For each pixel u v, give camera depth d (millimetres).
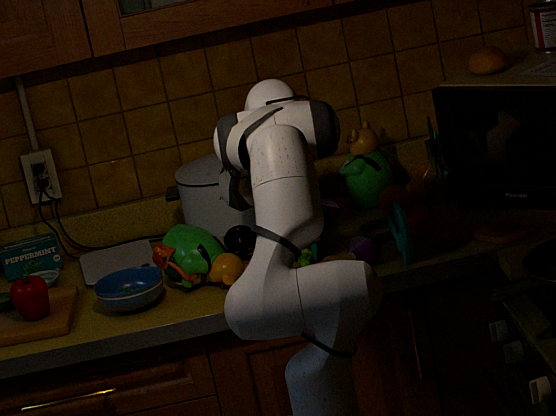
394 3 3370
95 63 3332
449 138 3140
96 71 3340
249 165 2474
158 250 3011
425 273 2903
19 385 2918
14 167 3381
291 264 2345
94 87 3349
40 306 2964
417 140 3451
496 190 3111
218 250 3010
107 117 3372
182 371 2955
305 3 3012
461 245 2970
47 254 3320
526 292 2523
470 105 3073
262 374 2975
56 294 3111
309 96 3415
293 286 2283
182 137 3406
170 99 3377
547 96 2943
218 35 3346
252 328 2294
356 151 3297
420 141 3451
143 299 2933
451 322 2984
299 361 2339
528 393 2648
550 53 3220
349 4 3360
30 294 2941
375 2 3365
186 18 2993
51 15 2959
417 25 3392
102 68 3338
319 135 2449
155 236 3425
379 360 2993
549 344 2513
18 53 2974
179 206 3430
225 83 3381
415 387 3017
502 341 2825
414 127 3463
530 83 3003
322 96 3416
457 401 3038
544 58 3189
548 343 2518
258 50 3367
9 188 3394
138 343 2877
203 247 2992
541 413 2564
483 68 3127
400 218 2887
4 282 3330
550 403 2487
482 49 3151
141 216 3427
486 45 3424
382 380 3006
